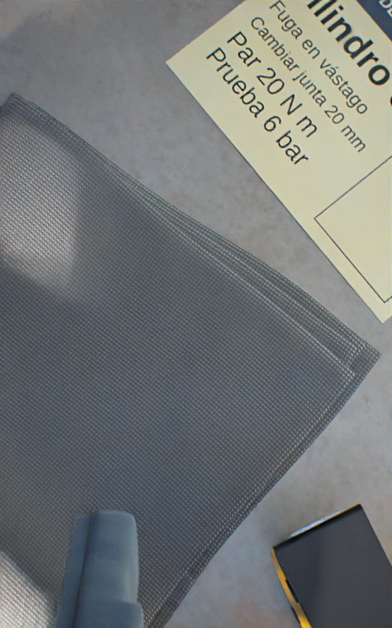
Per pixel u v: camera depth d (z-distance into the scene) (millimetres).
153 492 586
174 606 580
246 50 627
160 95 624
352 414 600
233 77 624
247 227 614
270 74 625
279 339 598
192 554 581
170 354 597
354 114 622
